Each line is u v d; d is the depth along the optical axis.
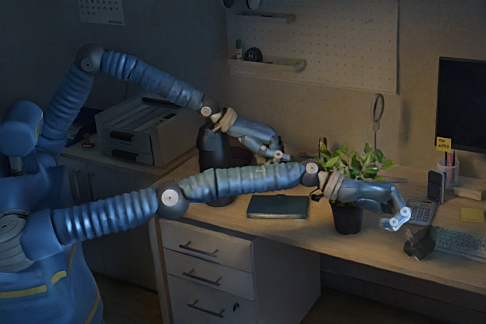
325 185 1.849
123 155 2.812
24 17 3.127
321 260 3.032
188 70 3.038
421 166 2.596
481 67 2.084
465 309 2.712
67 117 2.162
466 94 2.135
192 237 2.432
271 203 2.342
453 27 2.333
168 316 2.695
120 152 2.824
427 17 2.370
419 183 2.453
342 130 2.725
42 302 1.889
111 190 2.920
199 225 2.434
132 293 3.100
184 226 2.441
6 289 1.848
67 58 3.406
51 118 2.158
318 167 1.861
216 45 2.904
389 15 2.414
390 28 2.430
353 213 2.098
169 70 3.098
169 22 2.995
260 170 1.842
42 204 1.923
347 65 2.577
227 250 2.361
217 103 2.163
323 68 2.637
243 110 2.955
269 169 1.846
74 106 2.146
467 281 1.873
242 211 2.336
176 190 1.788
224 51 2.893
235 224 2.254
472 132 2.164
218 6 2.824
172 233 2.482
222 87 2.970
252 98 2.905
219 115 2.161
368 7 2.445
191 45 2.976
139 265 3.009
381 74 2.515
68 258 1.978
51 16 3.273
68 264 1.963
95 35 3.268
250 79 2.874
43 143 2.181
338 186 1.834
